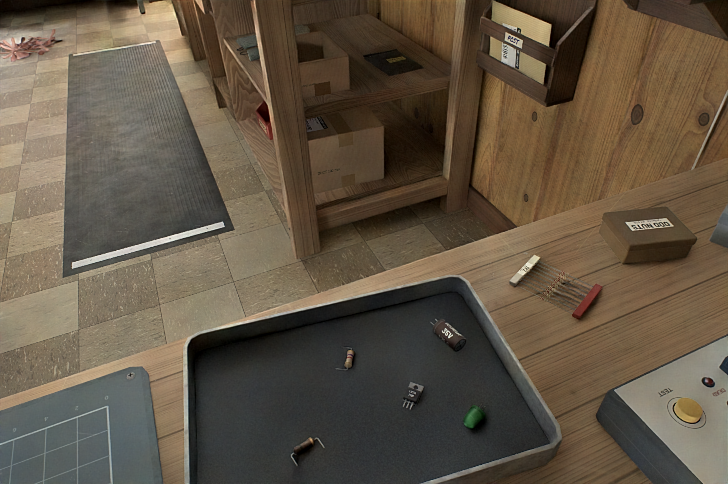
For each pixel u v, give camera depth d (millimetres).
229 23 1869
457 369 372
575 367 376
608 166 1220
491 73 1393
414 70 1592
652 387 322
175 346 403
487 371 370
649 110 1069
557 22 1220
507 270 458
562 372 373
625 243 448
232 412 351
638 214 474
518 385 358
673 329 400
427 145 1908
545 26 1166
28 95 2780
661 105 1040
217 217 1863
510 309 422
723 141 947
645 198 534
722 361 328
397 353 385
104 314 1517
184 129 2406
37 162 2220
